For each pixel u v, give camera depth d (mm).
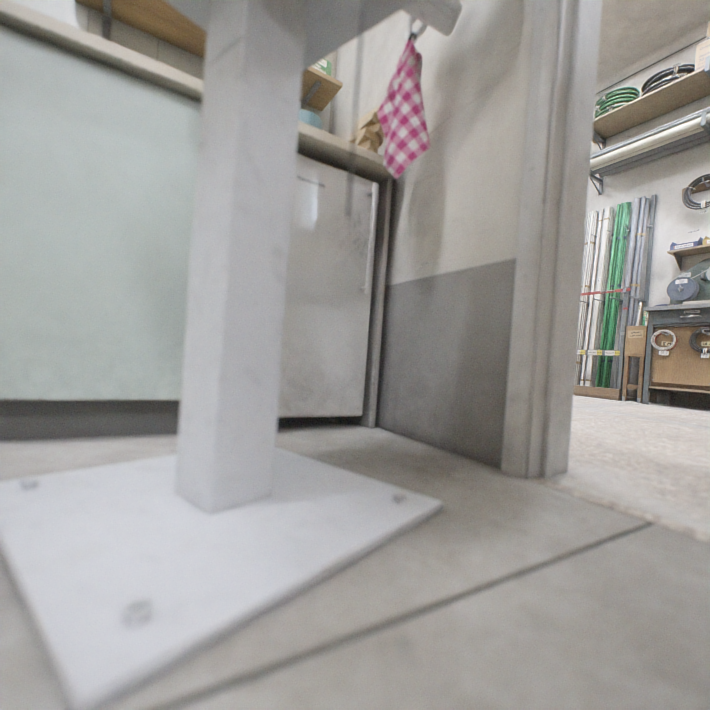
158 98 862
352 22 628
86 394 814
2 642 278
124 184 835
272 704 245
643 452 1161
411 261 1162
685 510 668
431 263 1084
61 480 566
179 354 906
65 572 346
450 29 1013
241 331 508
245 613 313
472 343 938
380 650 297
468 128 993
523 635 325
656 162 3786
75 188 790
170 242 887
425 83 1157
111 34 1261
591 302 4051
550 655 304
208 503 490
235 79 494
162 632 283
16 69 735
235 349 503
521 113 857
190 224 908
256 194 514
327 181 1119
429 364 1066
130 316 851
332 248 1136
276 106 531
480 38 976
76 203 792
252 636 301
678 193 3617
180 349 907
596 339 3977
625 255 3974
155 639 275
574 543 507
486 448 883
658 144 3509
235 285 497
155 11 1223
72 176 787
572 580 417
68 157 782
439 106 1095
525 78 853
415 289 1138
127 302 847
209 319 509
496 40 931
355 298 1185
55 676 253
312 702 248
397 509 548
